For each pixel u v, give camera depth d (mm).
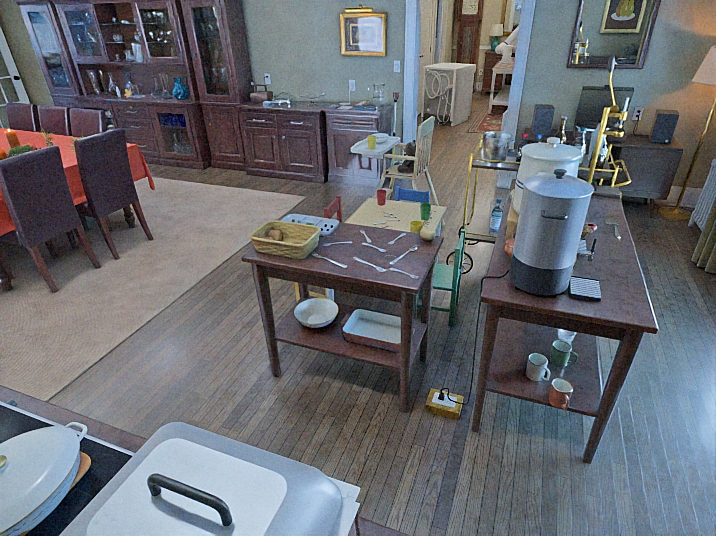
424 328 2374
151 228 4186
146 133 5728
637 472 1931
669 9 3687
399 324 2378
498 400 2296
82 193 3519
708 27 3655
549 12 3987
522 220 1625
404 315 1930
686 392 2311
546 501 1829
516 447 2053
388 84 4799
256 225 4186
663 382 2375
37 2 5489
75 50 5644
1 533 751
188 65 5181
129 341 2777
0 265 3212
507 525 1750
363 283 1887
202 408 2298
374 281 1863
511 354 2155
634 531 1718
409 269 1936
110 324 2922
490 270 1874
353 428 2167
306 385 2419
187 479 645
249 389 2404
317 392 2374
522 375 2033
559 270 1627
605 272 1838
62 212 3252
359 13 4514
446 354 2604
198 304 3105
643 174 3935
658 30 3777
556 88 4253
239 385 2431
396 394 2348
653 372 2440
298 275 2052
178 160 5757
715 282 3184
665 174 3876
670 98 3974
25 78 6662
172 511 605
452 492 1873
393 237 2203
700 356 2538
